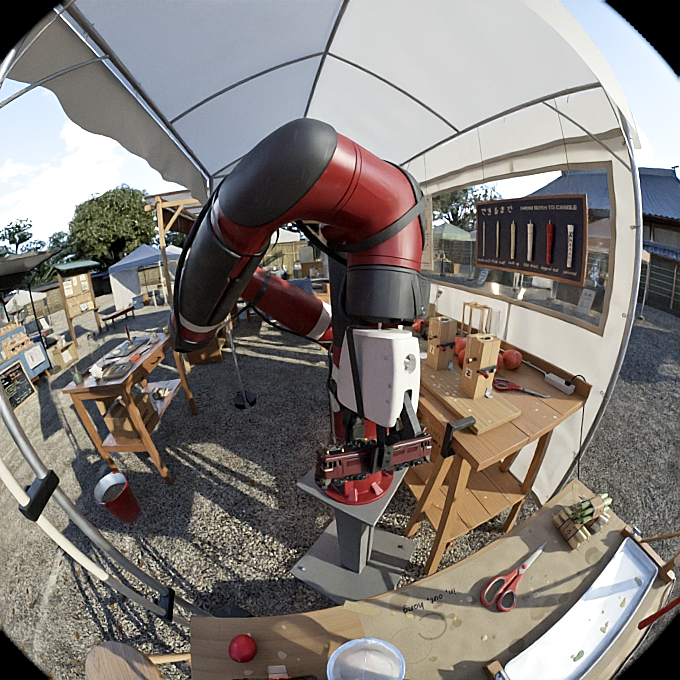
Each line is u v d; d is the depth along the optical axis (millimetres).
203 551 896
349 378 296
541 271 782
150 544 867
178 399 2271
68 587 391
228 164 1496
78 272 4287
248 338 3955
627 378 1709
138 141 539
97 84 226
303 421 1923
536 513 389
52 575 384
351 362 279
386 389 252
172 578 712
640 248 341
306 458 1551
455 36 377
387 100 946
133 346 1444
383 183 193
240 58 519
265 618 269
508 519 853
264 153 151
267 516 1136
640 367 1833
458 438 561
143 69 317
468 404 658
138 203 16175
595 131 351
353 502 546
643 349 2249
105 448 1087
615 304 495
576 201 534
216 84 618
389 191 201
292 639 234
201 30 287
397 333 253
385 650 207
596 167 415
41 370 2508
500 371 846
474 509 791
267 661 188
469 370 684
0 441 1077
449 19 309
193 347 430
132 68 284
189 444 1658
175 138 816
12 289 2120
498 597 245
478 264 1144
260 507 1188
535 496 865
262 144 153
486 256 1075
